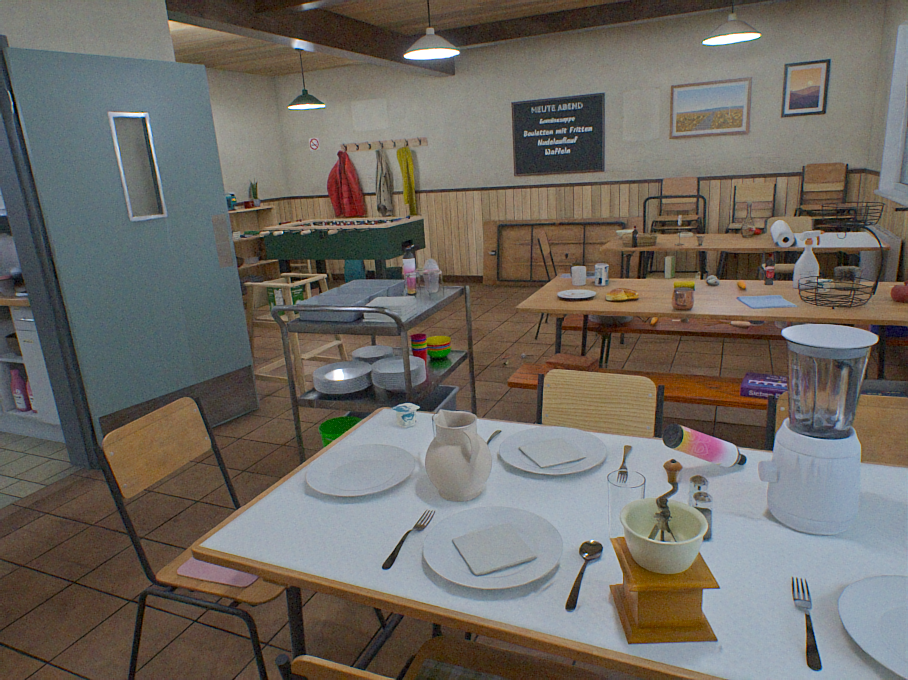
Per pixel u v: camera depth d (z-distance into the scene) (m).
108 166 3.070
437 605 1.009
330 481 1.421
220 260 3.622
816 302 2.608
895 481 1.278
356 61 7.217
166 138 3.287
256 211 7.754
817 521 1.105
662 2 5.049
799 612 0.942
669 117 6.224
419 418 1.755
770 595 0.982
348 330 2.367
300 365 3.942
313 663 0.808
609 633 0.926
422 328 5.652
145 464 1.666
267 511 1.325
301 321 2.506
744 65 5.846
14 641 2.069
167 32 3.512
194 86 3.379
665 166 6.362
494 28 5.636
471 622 0.969
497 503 1.296
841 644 0.878
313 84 7.727
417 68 6.274
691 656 0.875
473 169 7.195
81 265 3.021
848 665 0.842
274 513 1.315
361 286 2.776
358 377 2.572
